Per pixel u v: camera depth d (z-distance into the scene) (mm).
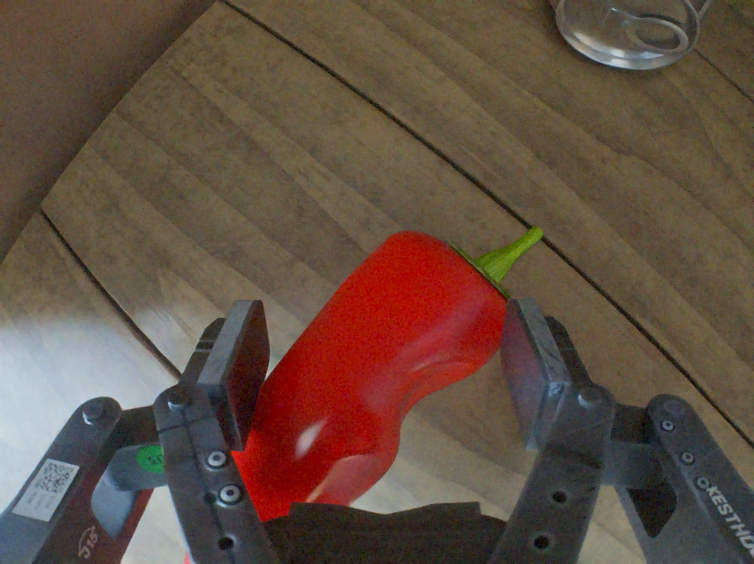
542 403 100
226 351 109
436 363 129
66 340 180
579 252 170
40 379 179
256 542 60
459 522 69
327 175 180
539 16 183
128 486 91
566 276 170
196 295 178
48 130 197
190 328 177
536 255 171
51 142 204
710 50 176
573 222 172
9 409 178
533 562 56
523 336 115
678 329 164
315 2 190
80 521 70
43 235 187
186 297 178
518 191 175
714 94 174
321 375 119
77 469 74
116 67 208
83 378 178
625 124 175
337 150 181
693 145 172
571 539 58
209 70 190
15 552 58
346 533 68
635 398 162
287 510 109
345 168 180
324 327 129
